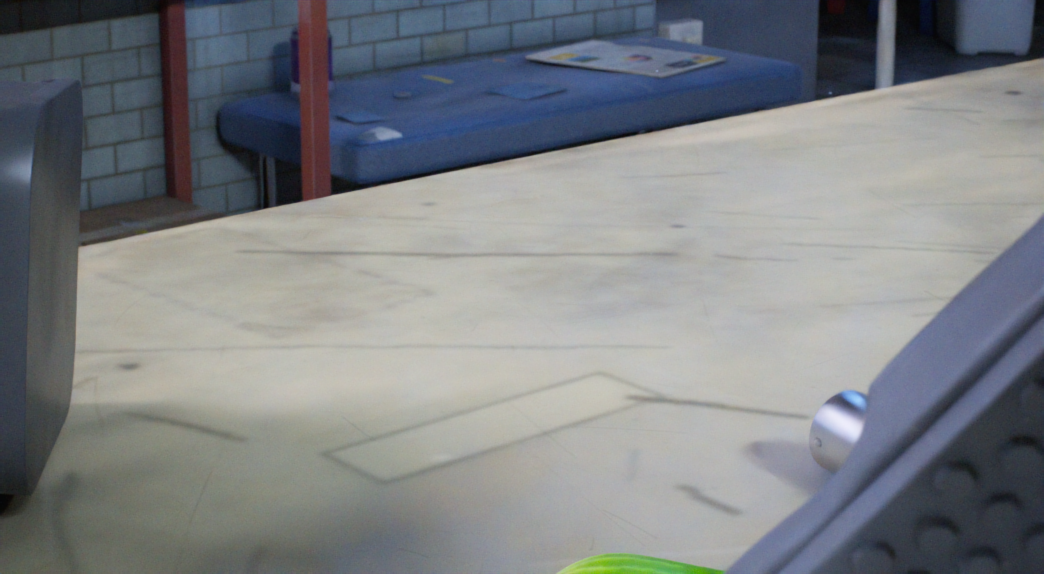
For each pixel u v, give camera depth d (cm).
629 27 371.1
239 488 36.2
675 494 36.0
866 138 63.8
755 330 45.0
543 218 54.3
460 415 39.9
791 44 410.8
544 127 306.9
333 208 55.3
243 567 33.0
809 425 39.3
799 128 65.2
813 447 36.2
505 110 304.1
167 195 313.5
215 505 35.5
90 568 32.9
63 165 36.4
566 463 37.4
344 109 306.1
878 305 46.8
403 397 40.9
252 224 53.7
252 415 39.8
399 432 39.0
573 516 35.1
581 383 41.7
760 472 37.0
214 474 36.9
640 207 55.4
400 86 321.0
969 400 13.2
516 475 36.9
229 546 33.8
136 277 49.0
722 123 65.8
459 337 44.6
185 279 48.8
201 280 48.7
